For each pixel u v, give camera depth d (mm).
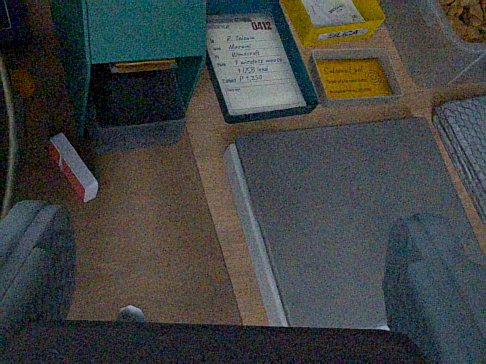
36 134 614
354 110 744
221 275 607
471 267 116
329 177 629
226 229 629
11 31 636
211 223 627
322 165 633
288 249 581
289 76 733
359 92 743
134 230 601
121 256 586
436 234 128
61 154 582
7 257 114
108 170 620
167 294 583
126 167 627
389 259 145
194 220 623
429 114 776
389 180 649
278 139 631
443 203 656
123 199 611
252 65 724
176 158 648
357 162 647
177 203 626
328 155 640
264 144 623
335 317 565
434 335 103
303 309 559
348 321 567
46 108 630
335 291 576
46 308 128
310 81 715
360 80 752
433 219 134
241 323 592
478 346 96
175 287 588
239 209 625
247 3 749
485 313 103
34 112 624
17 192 584
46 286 127
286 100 716
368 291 586
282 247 580
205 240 618
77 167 576
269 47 743
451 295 109
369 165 650
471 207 732
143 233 602
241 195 615
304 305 561
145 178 628
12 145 285
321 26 771
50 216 130
